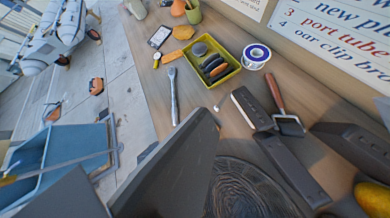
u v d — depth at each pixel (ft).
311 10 0.798
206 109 0.229
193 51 1.663
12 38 12.054
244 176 1.014
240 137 1.153
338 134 0.725
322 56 0.915
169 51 2.034
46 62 7.398
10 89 12.949
